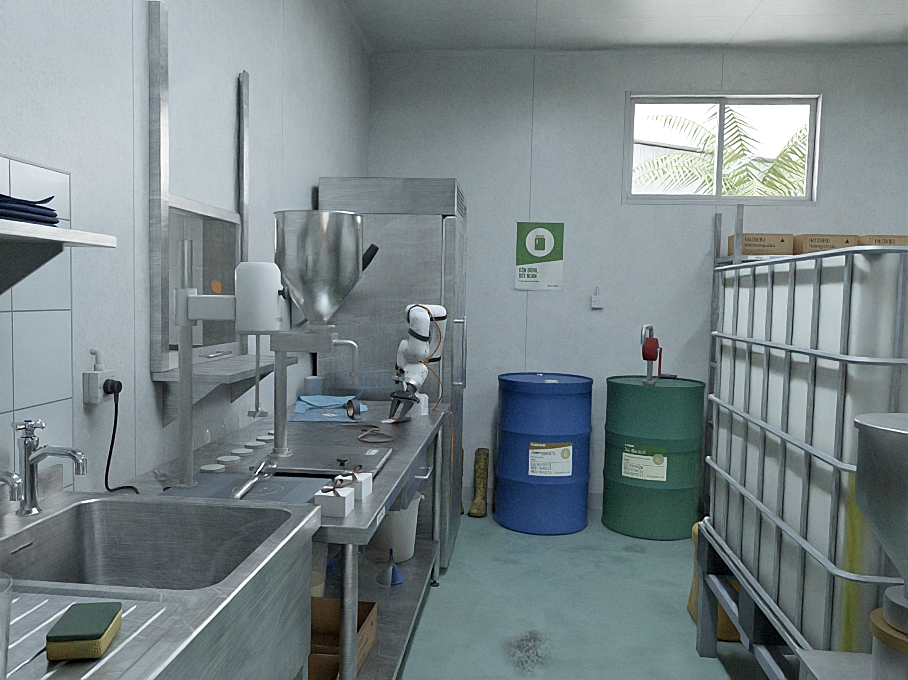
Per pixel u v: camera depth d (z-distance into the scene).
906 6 3.681
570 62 4.449
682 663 2.660
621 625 2.959
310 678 1.978
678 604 3.177
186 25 2.115
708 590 2.691
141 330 1.914
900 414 1.439
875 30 4.011
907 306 1.520
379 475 1.972
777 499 1.964
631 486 4.047
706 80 4.378
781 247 4.070
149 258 1.944
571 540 3.985
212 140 2.313
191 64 2.154
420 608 3.076
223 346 2.388
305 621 1.454
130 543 1.527
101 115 1.706
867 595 1.568
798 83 4.328
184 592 1.065
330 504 1.598
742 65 4.352
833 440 1.660
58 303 1.564
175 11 2.047
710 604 2.694
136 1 1.843
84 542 1.508
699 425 4.070
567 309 4.544
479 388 4.630
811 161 4.409
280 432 2.079
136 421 1.902
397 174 4.596
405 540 3.012
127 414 1.858
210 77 2.285
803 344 1.853
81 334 1.653
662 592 3.303
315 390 3.224
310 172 3.376
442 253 3.352
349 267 1.981
